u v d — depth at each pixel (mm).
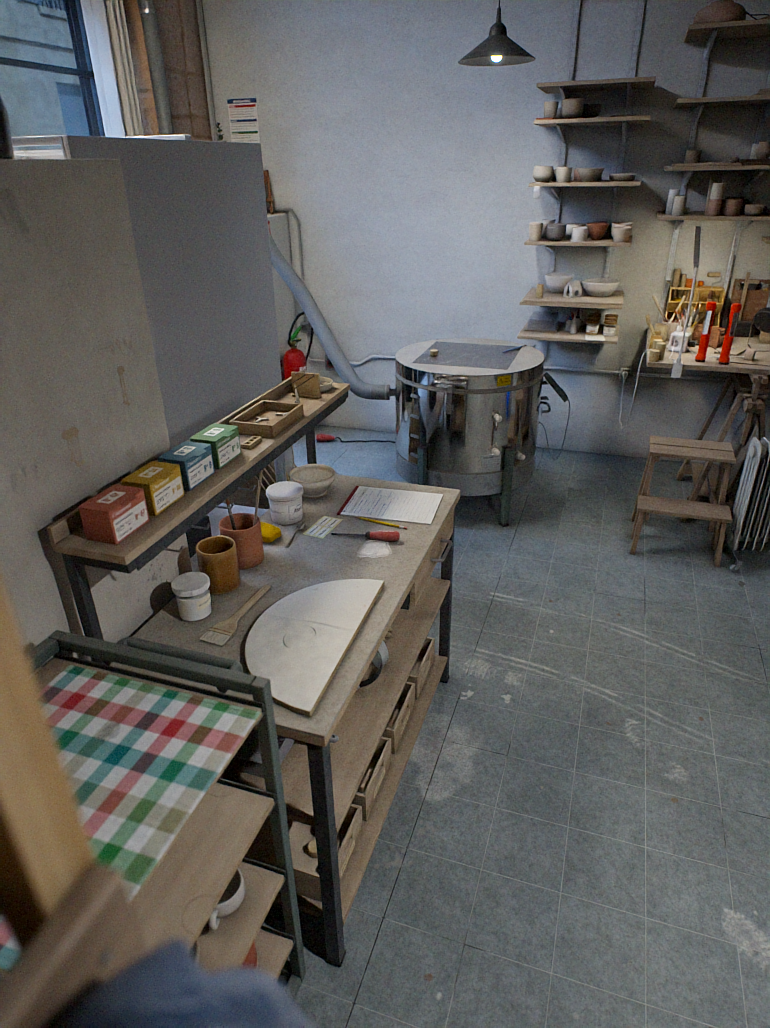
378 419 4999
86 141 1804
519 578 3218
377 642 1544
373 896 1835
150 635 1573
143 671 1460
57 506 1339
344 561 1849
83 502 1405
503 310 4352
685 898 1813
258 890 1309
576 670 2631
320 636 1531
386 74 3965
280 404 1927
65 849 318
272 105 4250
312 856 1784
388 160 4173
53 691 1174
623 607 2994
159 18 3849
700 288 3837
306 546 1926
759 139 3529
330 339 3899
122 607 1573
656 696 2495
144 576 1636
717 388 4144
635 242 3934
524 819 2041
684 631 2834
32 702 286
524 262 4181
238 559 1805
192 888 1082
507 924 1761
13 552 1251
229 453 1627
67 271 1280
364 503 2152
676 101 3258
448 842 1977
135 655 1195
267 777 1221
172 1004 282
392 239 4380
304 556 1876
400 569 1807
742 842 1958
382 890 1850
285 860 1324
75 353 1328
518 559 3372
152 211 2095
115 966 339
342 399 2164
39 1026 292
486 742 2314
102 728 1094
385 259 4452
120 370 1455
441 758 2256
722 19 3041
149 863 880
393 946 1717
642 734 2332
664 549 3430
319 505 2156
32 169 1175
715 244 3809
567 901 1812
